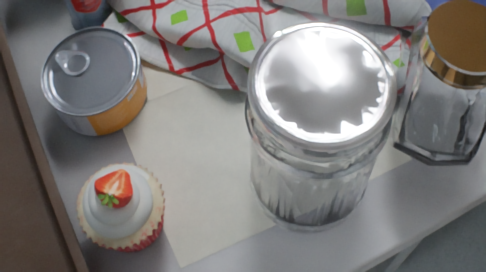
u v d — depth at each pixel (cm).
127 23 54.6
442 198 47.0
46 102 51.7
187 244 45.8
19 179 48.1
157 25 52.6
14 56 54.0
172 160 48.9
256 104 32.7
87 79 48.0
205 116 50.7
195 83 52.2
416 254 120.4
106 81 47.9
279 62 33.7
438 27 38.5
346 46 34.2
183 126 50.3
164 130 50.2
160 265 45.1
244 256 45.3
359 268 44.9
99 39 49.7
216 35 49.3
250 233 46.1
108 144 49.7
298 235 46.0
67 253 44.9
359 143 31.6
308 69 33.5
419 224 46.1
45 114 51.1
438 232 122.4
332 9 52.0
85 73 48.3
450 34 38.3
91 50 49.3
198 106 51.1
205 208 47.1
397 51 51.1
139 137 49.9
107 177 41.0
